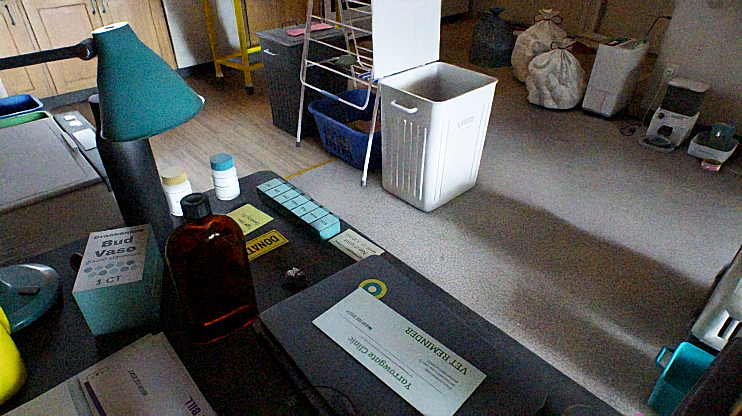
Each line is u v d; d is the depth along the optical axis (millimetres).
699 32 2630
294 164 2523
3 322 594
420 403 524
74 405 529
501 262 1869
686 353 1394
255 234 820
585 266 1852
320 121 2521
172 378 559
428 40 2161
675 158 2608
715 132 2643
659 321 1618
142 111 477
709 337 1360
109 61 467
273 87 2749
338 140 2478
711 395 878
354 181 2380
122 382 554
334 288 677
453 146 2036
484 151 2665
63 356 604
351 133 2304
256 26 3784
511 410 520
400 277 697
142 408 527
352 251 782
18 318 631
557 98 3087
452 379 550
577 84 3083
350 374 557
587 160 2584
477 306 1670
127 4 3094
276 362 590
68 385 558
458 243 1968
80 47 470
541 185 2361
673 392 1261
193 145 2702
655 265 1860
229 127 2909
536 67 3145
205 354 608
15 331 628
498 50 4356
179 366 576
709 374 922
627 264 1864
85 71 3095
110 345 619
